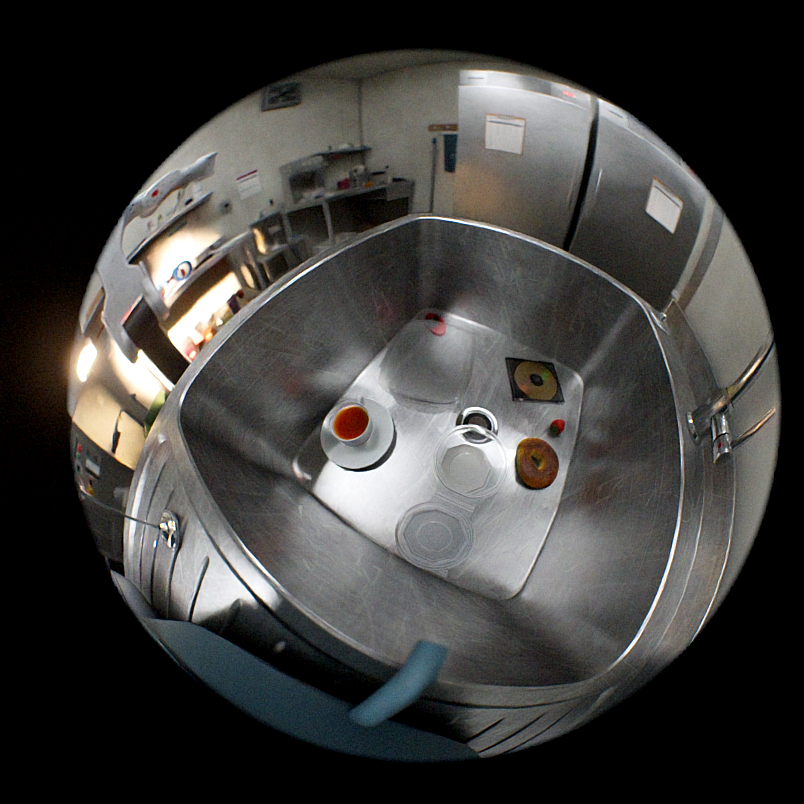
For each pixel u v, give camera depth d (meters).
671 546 0.074
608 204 0.506
